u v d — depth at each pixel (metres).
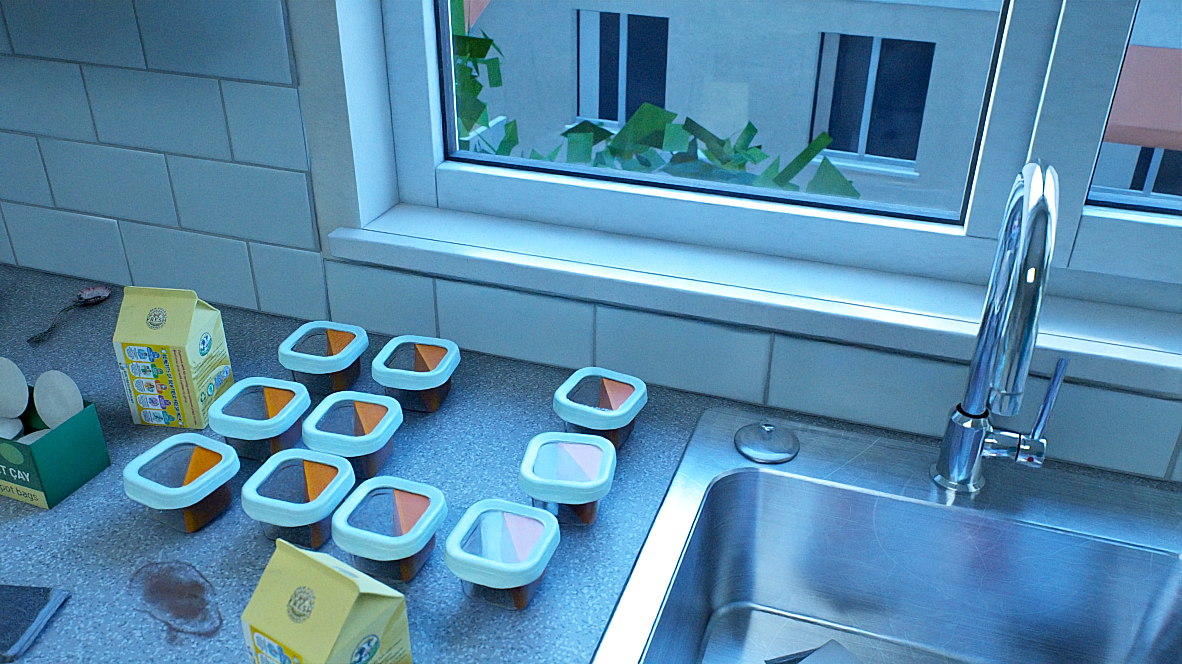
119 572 0.870
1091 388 0.974
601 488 0.889
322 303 1.250
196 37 1.128
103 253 1.338
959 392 1.020
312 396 1.120
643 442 1.046
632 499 0.963
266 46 1.103
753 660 1.007
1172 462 0.982
